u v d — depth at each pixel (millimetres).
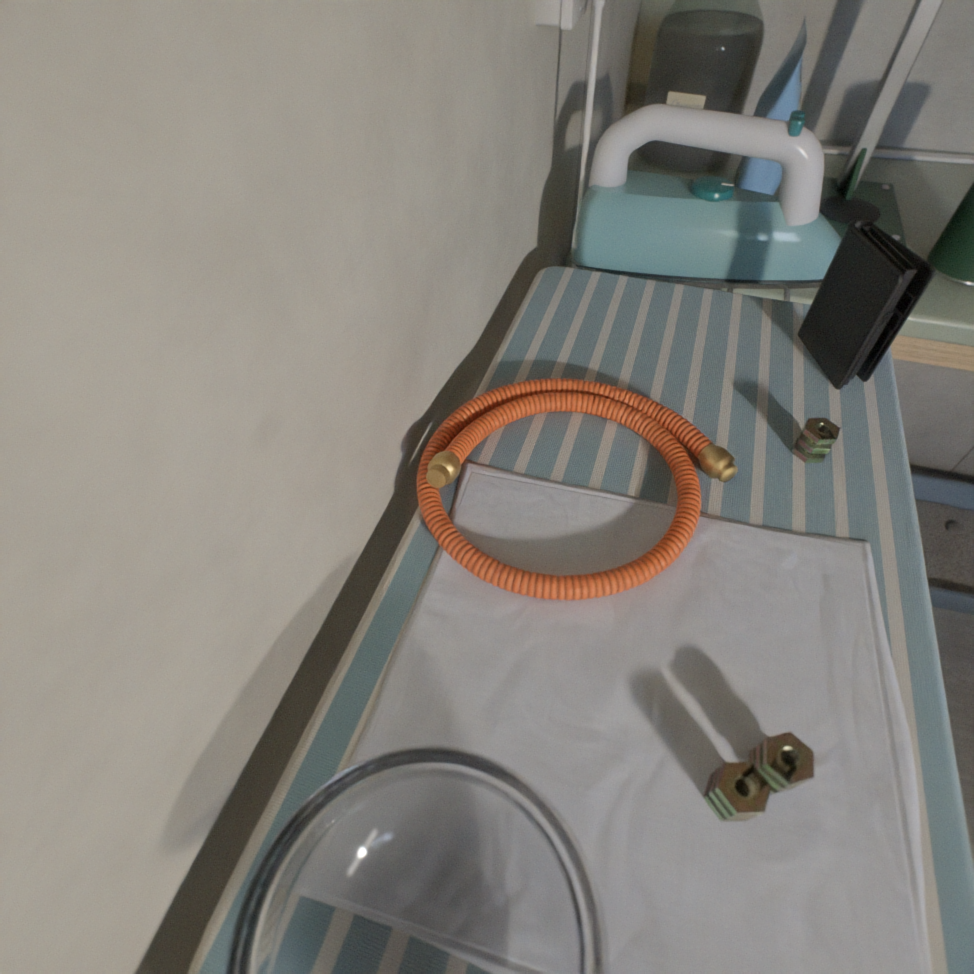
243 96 205
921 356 816
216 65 191
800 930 252
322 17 234
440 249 408
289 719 355
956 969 244
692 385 476
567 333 524
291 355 269
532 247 662
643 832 277
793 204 534
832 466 418
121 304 178
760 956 247
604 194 568
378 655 338
